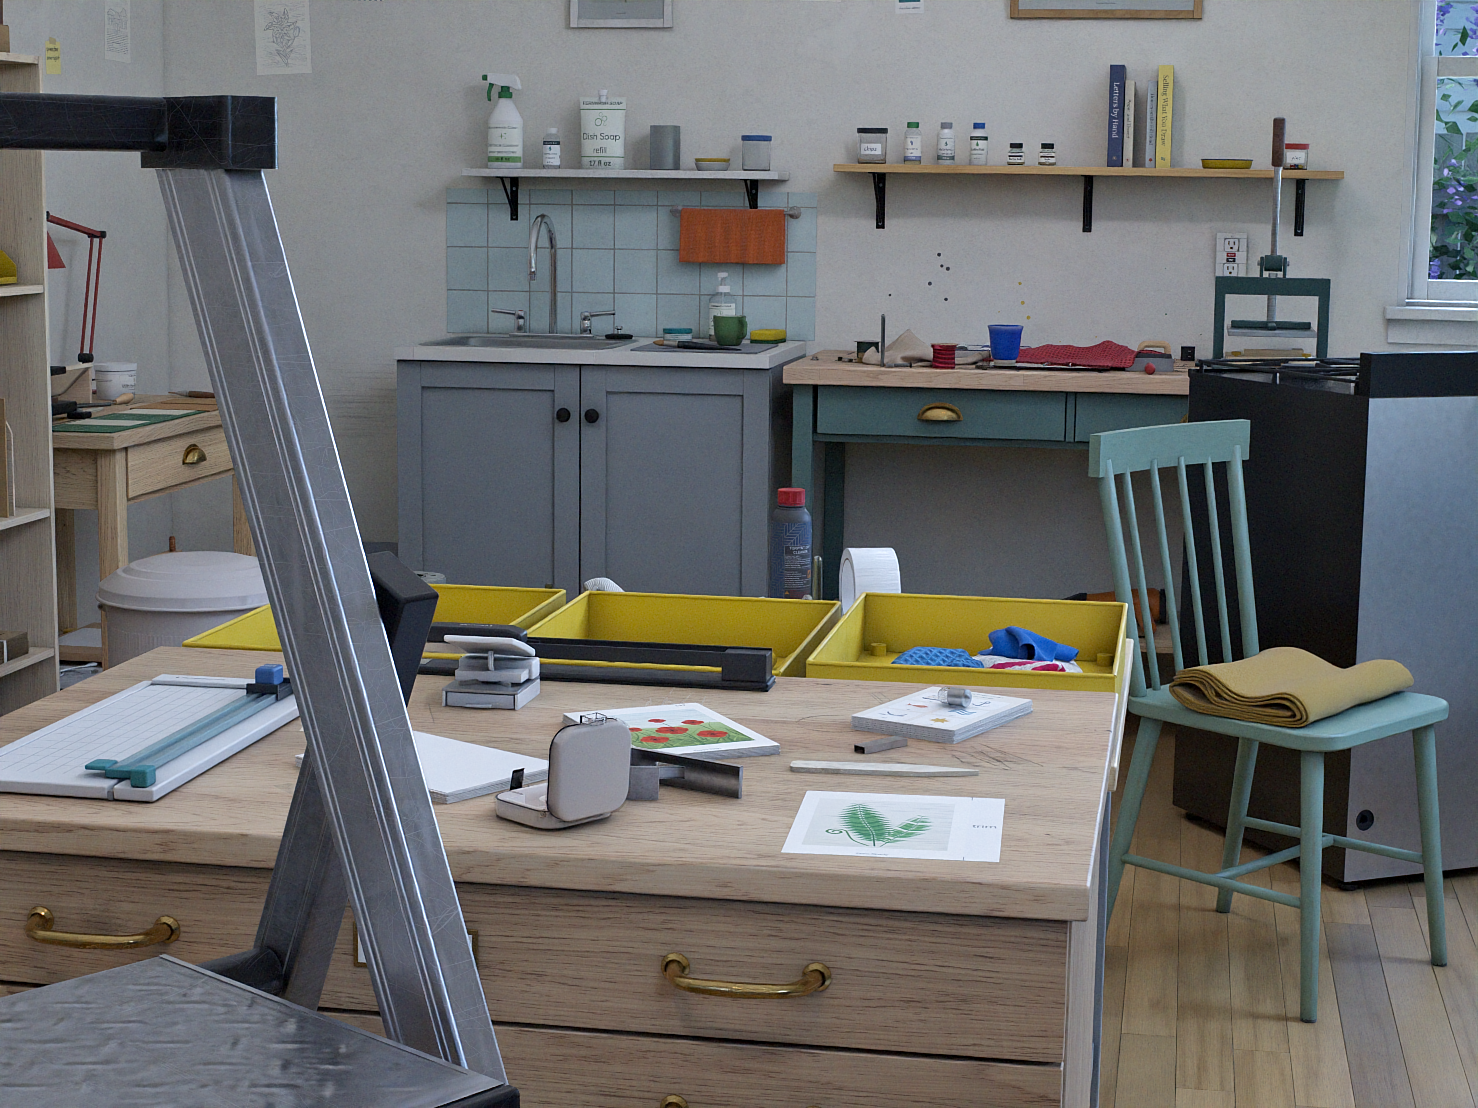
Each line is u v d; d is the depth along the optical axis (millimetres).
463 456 5747
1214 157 5849
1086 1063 2146
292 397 1169
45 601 4796
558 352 5639
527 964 1715
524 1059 1726
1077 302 5960
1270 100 5806
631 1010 1705
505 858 1695
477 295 6229
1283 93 5798
